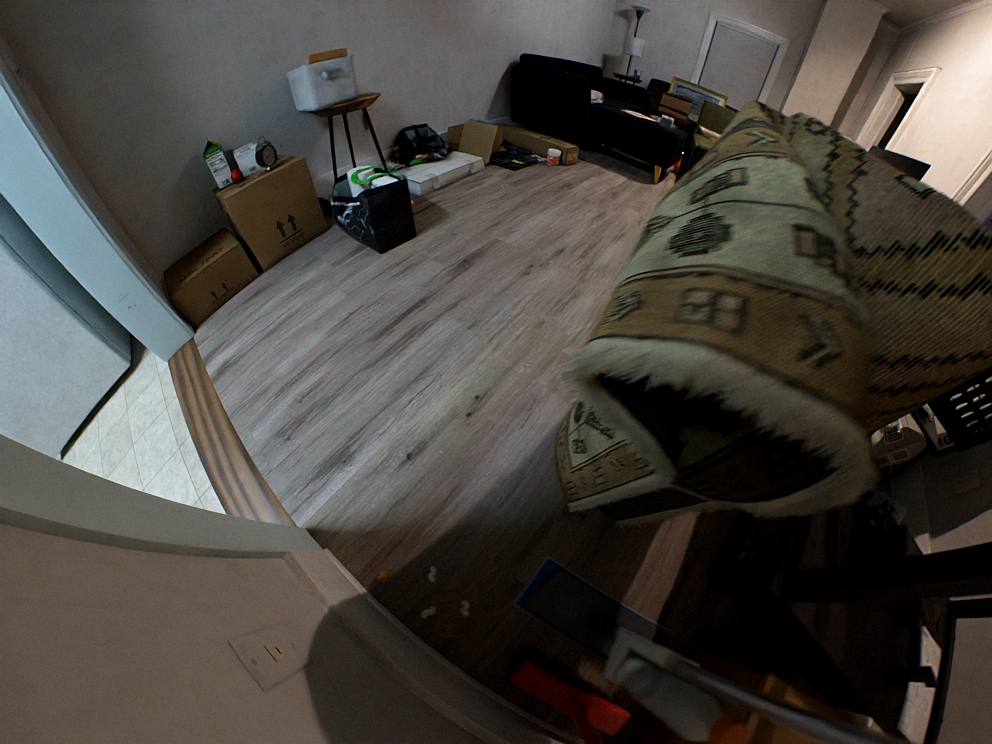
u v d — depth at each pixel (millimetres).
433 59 1337
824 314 96
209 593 207
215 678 120
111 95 330
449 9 1104
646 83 2655
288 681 183
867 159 77
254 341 913
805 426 94
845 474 81
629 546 578
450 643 470
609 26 2244
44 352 418
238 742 79
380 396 802
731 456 240
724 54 1702
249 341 913
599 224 1345
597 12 1922
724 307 136
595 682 402
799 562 258
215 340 919
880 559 186
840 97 969
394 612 504
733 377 117
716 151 201
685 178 242
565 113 1794
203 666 121
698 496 313
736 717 181
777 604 251
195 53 480
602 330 205
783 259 121
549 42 1871
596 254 1188
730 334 128
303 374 838
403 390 814
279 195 989
